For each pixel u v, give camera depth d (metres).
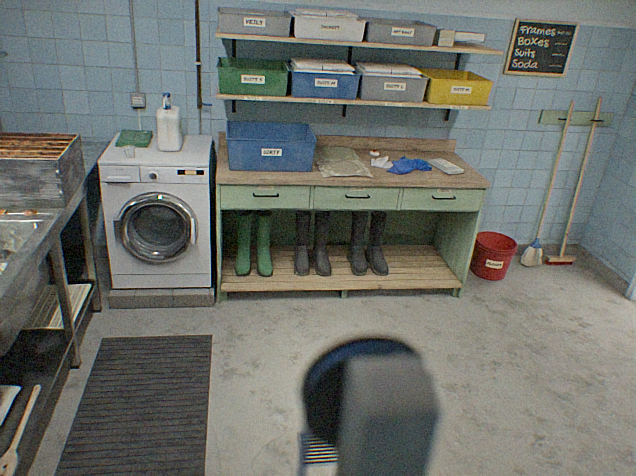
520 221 4.110
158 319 3.148
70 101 3.222
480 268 3.858
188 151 3.087
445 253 3.832
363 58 3.358
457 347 3.123
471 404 2.707
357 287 3.424
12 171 2.317
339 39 2.913
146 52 3.157
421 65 3.433
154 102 3.297
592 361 3.100
